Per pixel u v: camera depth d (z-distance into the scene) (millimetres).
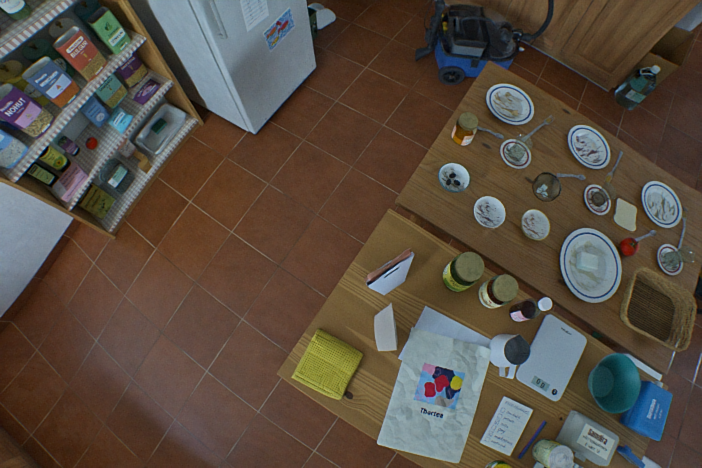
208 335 1761
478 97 1274
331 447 1592
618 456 877
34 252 1731
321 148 2057
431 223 1135
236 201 1974
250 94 1768
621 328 1011
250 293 1823
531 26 2104
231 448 1589
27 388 1665
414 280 1061
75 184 1499
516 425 919
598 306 1037
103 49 1372
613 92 2183
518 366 976
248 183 2004
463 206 1146
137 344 1745
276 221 1933
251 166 2035
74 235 1942
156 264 1876
